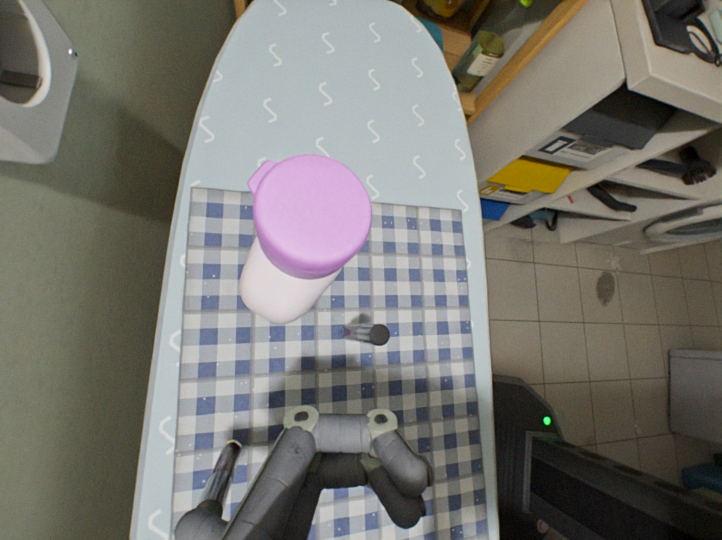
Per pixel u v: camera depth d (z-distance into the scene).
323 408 0.273
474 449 0.307
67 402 0.215
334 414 0.135
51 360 0.197
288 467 0.108
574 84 0.626
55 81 0.127
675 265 1.813
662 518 0.645
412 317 0.312
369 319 0.301
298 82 0.324
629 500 0.712
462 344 0.323
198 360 0.251
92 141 0.223
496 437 0.993
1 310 0.158
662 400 1.593
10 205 0.159
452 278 0.334
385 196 0.330
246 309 0.269
